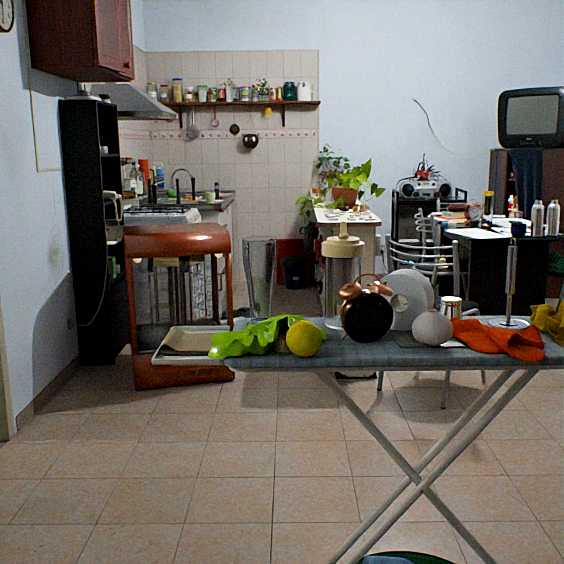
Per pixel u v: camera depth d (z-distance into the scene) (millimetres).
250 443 2796
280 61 5654
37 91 3218
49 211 3363
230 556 2029
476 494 2369
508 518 2215
